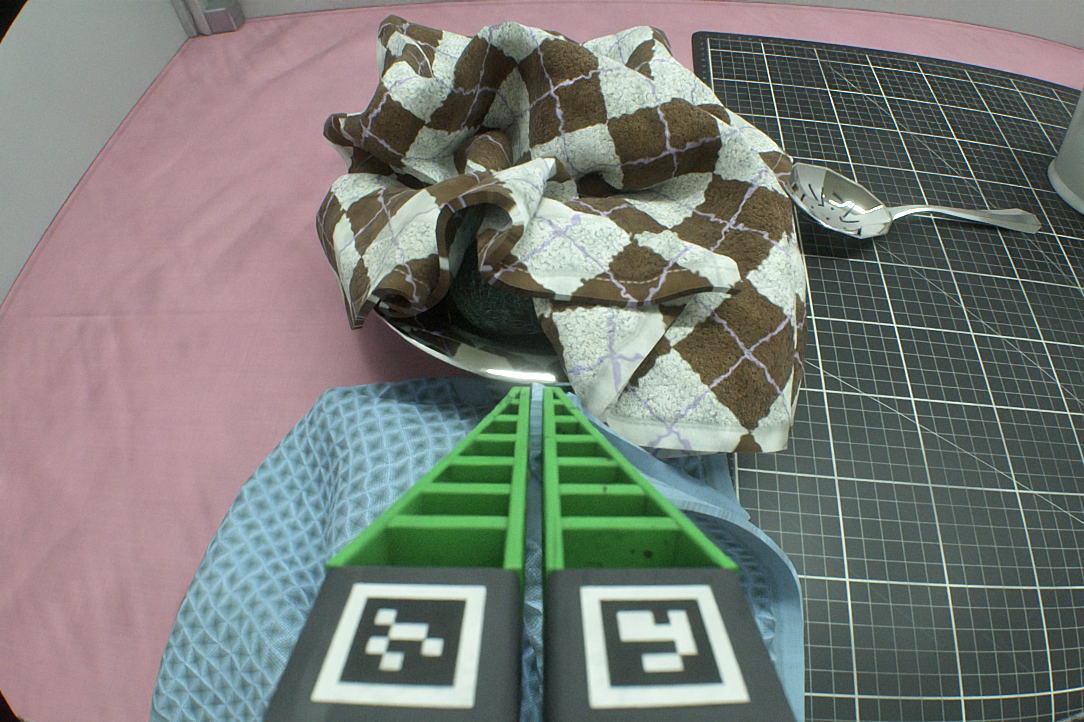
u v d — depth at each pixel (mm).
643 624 60
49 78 369
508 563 68
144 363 317
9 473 279
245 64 499
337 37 516
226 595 220
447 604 61
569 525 77
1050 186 384
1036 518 252
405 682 52
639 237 204
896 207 354
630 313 198
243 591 220
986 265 341
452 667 54
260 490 258
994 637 225
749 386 200
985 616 230
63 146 395
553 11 528
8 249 351
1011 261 342
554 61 226
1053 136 420
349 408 252
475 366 222
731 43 486
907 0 517
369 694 50
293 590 229
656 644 57
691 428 198
